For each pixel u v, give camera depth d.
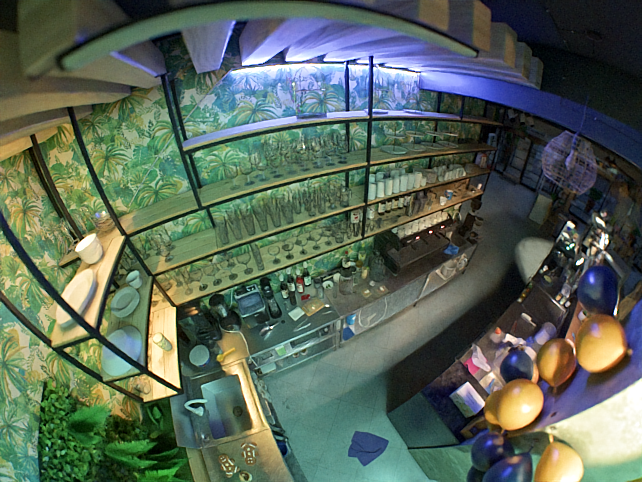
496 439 0.524
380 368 2.431
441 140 2.188
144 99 0.889
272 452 1.178
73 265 0.972
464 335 2.619
